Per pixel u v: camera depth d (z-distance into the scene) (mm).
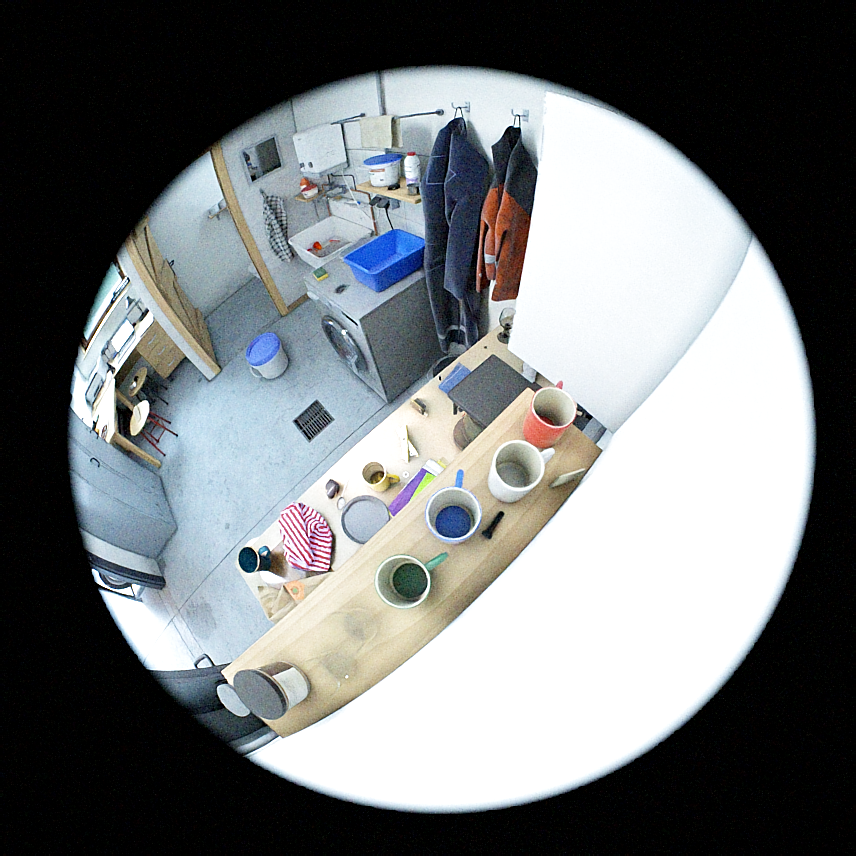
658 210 233
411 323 1769
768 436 65
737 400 110
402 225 1566
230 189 1291
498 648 183
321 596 496
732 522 66
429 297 1654
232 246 2461
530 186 840
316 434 2151
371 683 430
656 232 262
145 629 1419
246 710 305
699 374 219
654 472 190
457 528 536
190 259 2118
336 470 1095
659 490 157
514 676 124
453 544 508
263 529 1891
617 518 198
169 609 1578
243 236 1731
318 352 2442
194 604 1634
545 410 601
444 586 502
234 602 1675
